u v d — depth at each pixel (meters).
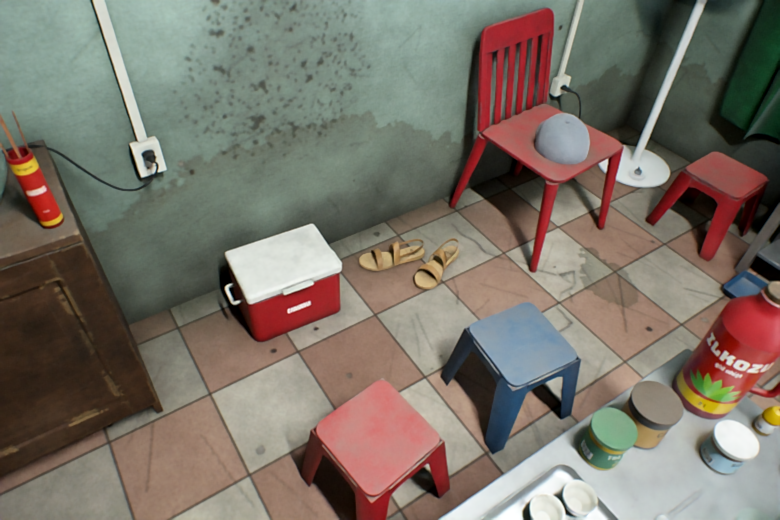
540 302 2.039
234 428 1.652
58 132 1.402
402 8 1.737
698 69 2.516
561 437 1.176
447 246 2.204
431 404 1.729
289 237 1.895
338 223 2.177
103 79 1.384
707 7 2.388
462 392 1.762
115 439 1.616
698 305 2.053
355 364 1.824
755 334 1.035
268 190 1.885
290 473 1.561
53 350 1.299
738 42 2.335
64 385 1.382
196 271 1.928
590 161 1.986
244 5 1.463
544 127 1.988
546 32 2.080
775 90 2.133
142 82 1.440
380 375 1.797
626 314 2.011
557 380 1.805
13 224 1.163
